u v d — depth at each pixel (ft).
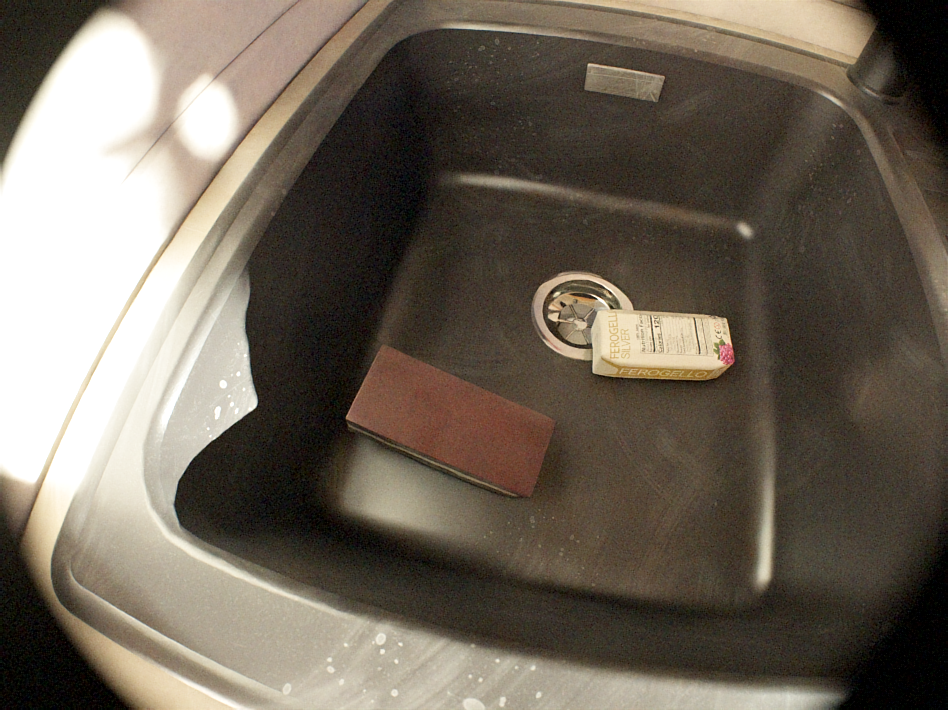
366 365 1.110
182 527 0.471
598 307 1.258
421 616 0.443
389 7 1.031
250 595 0.420
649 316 1.019
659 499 0.951
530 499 0.966
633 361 0.991
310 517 0.897
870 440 0.666
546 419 0.913
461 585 0.720
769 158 1.072
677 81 0.975
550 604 0.702
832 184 0.905
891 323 0.667
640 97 1.028
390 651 0.396
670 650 0.467
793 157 1.025
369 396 0.838
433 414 0.858
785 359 1.016
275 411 0.795
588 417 1.052
